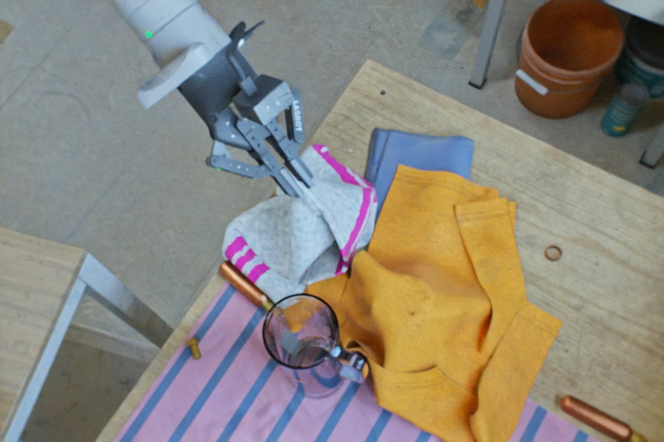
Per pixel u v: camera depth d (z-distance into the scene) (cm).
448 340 86.3
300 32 214.0
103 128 206.4
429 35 209.9
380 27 212.3
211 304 93.3
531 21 183.4
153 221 194.1
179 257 189.5
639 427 83.8
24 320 94.4
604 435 83.7
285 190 78.2
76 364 154.2
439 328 83.4
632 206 94.1
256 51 212.6
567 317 89.2
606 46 186.8
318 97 204.9
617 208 94.1
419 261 91.2
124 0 69.7
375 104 103.0
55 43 219.4
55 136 206.8
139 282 187.7
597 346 87.6
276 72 209.3
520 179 96.8
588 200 94.9
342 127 102.0
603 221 93.6
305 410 87.2
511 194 96.0
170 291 186.1
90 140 205.2
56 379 153.3
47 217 196.9
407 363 82.3
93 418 149.6
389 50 209.0
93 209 196.8
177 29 70.2
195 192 196.4
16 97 212.9
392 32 211.3
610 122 188.2
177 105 207.6
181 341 91.9
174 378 90.0
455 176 94.9
